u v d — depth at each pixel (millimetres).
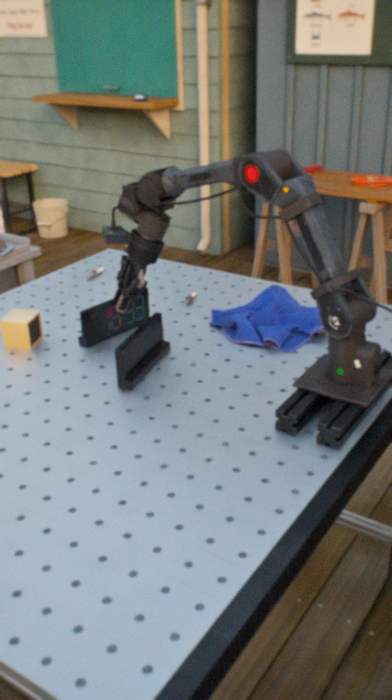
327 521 999
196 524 961
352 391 1188
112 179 4883
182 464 1088
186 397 1274
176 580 868
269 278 4192
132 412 1231
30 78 4967
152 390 1300
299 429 1156
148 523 965
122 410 1238
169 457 1105
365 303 1169
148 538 938
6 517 983
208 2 3932
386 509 2258
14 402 1272
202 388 1302
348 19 3558
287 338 1482
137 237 1420
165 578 871
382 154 3754
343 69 3703
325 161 3953
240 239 4789
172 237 4769
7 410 1247
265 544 922
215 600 837
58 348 1471
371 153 3786
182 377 1343
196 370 1367
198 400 1263
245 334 1464
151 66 4298
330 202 4029
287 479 1047
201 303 1675
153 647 778
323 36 3661
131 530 953
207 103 4163
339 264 1159
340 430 1095
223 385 1311
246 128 4523
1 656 772
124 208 1447
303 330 1479
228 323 1508
